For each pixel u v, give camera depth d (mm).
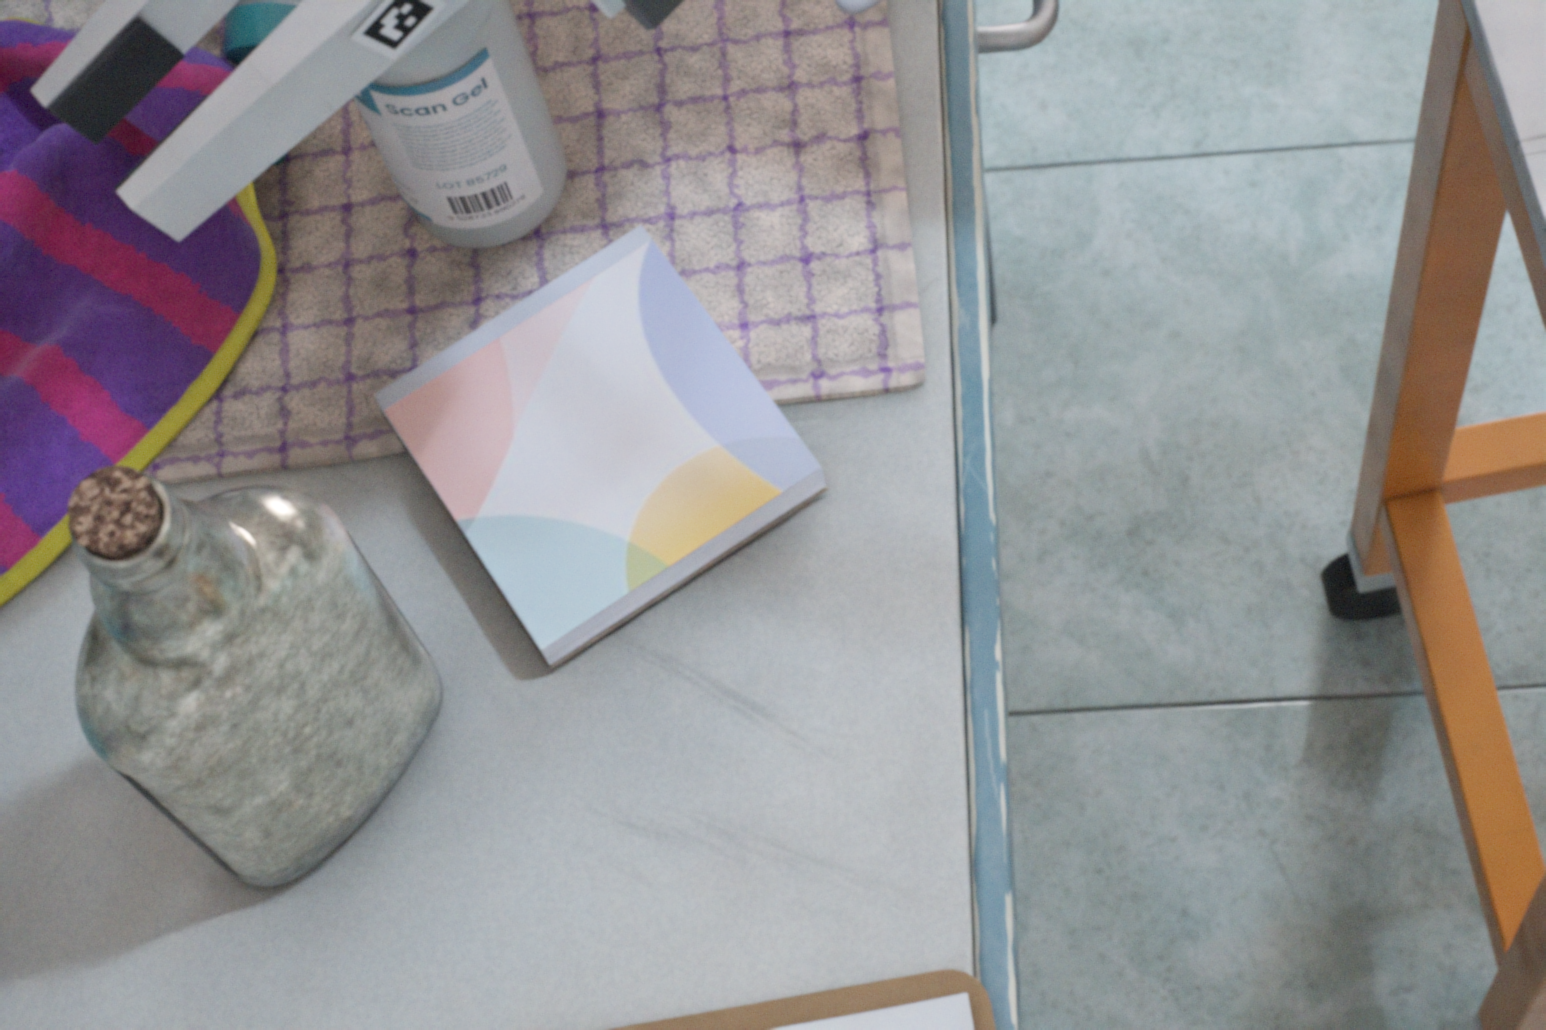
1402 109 1840
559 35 901
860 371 835
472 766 802
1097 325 1801
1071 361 1793
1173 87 1870
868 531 817
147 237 887
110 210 891
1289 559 1716
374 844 796
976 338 840
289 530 683
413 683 773
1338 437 1746
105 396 860
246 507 686
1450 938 1604
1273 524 1727
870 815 781
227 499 687
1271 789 1655
